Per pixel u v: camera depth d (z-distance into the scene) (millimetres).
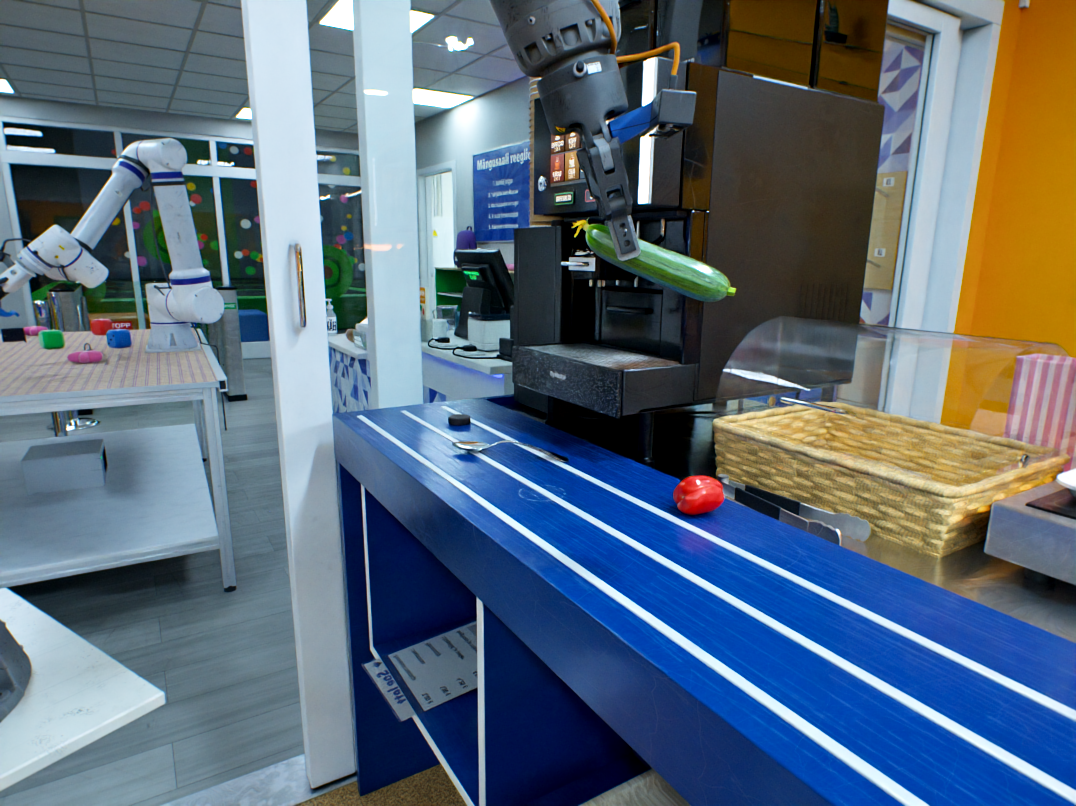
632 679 573
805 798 426
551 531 804
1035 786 424
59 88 5981
